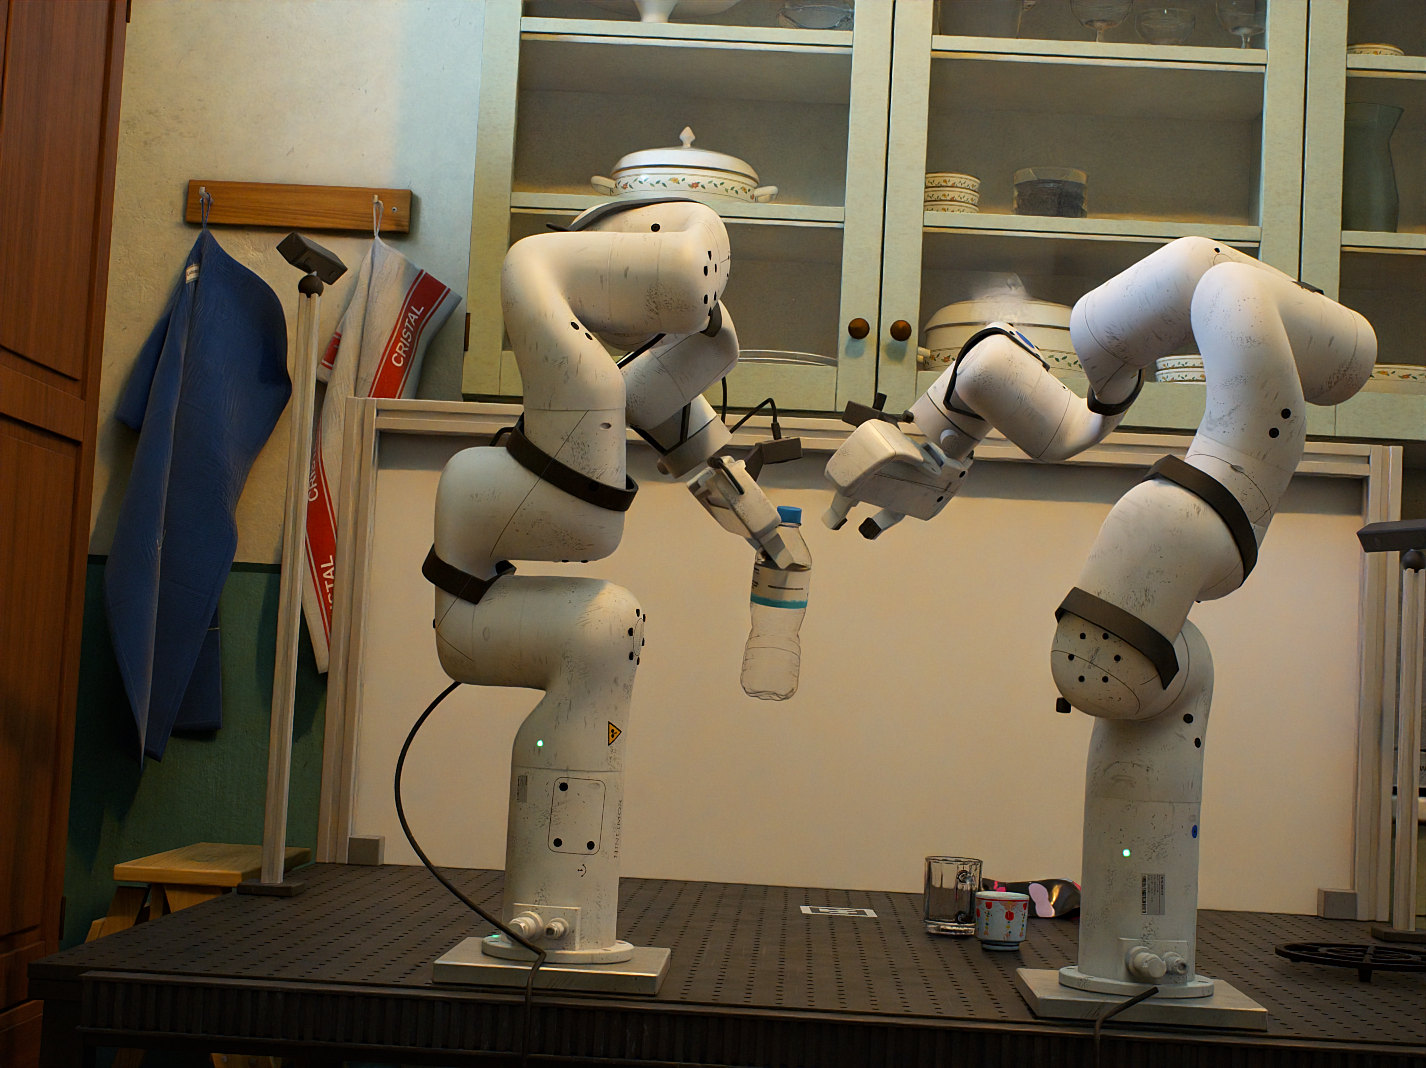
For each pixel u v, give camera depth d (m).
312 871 2.658
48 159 2.678
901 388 3.158
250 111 3.557
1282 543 2.802
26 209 2.610
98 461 3.520
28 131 2.603
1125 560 1.724
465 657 1.827
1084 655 1.735
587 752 1.798
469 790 2.816
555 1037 1.698
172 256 3.542
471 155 3.544
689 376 2.175
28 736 2.711
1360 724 2.751
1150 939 1.767
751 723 2.809
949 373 2.206
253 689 3.488
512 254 1.829
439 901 2.382
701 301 1.823
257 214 3.526
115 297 3.539
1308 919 2.710
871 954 2.098
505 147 3.197
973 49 3.193
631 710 2.816
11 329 2.580
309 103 3.556
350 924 2.122
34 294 2.653
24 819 2.712
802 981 1.874
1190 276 1.892
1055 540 2.813
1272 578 2.799
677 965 1.938
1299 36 3.184
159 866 2.955
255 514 3.508
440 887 2.541
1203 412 3.147
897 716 2.803
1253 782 2.781
